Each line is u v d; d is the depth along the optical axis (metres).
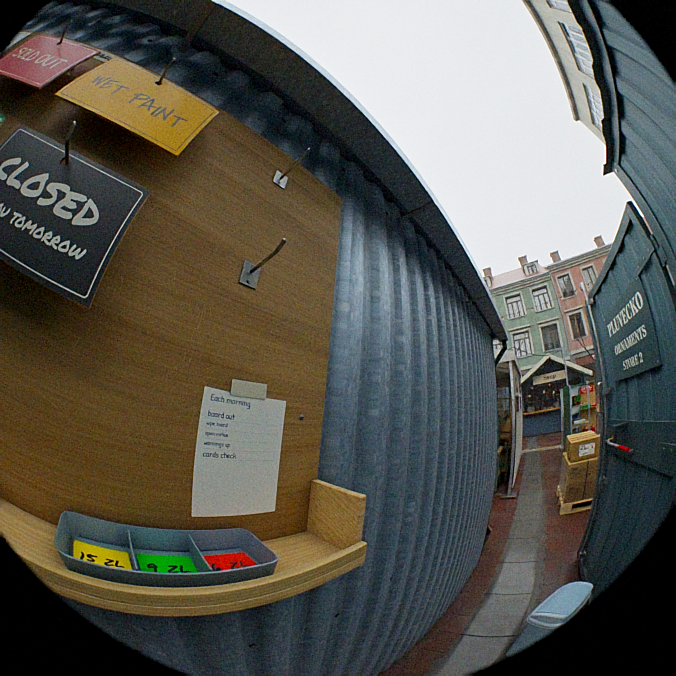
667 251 0.231
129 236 0.192
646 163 0.219
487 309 1.288
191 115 0.236
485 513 1.008
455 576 0.554
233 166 0.312
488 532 1.163
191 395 0.204
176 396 0.192
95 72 0.121
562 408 3.707
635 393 0.460
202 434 0.197
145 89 0.184
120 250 0.183
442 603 0.423
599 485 0.512
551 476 2.143
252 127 0.384
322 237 0.416
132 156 0.200
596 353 1.027
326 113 0.457
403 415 0.491
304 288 0.354
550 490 1.695
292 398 0.288
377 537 0.345
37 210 0.096
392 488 0.411
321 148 0.562
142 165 0.209
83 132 0.146
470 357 1.049
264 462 0.232
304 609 0.172
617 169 0.423
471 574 0.760
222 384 0.231
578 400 2.583
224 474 0.196
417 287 0.720
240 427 0.228
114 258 0.177
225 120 0.317
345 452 0.344
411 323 0.656
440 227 0.754
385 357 0.492
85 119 0.145
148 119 0.189
